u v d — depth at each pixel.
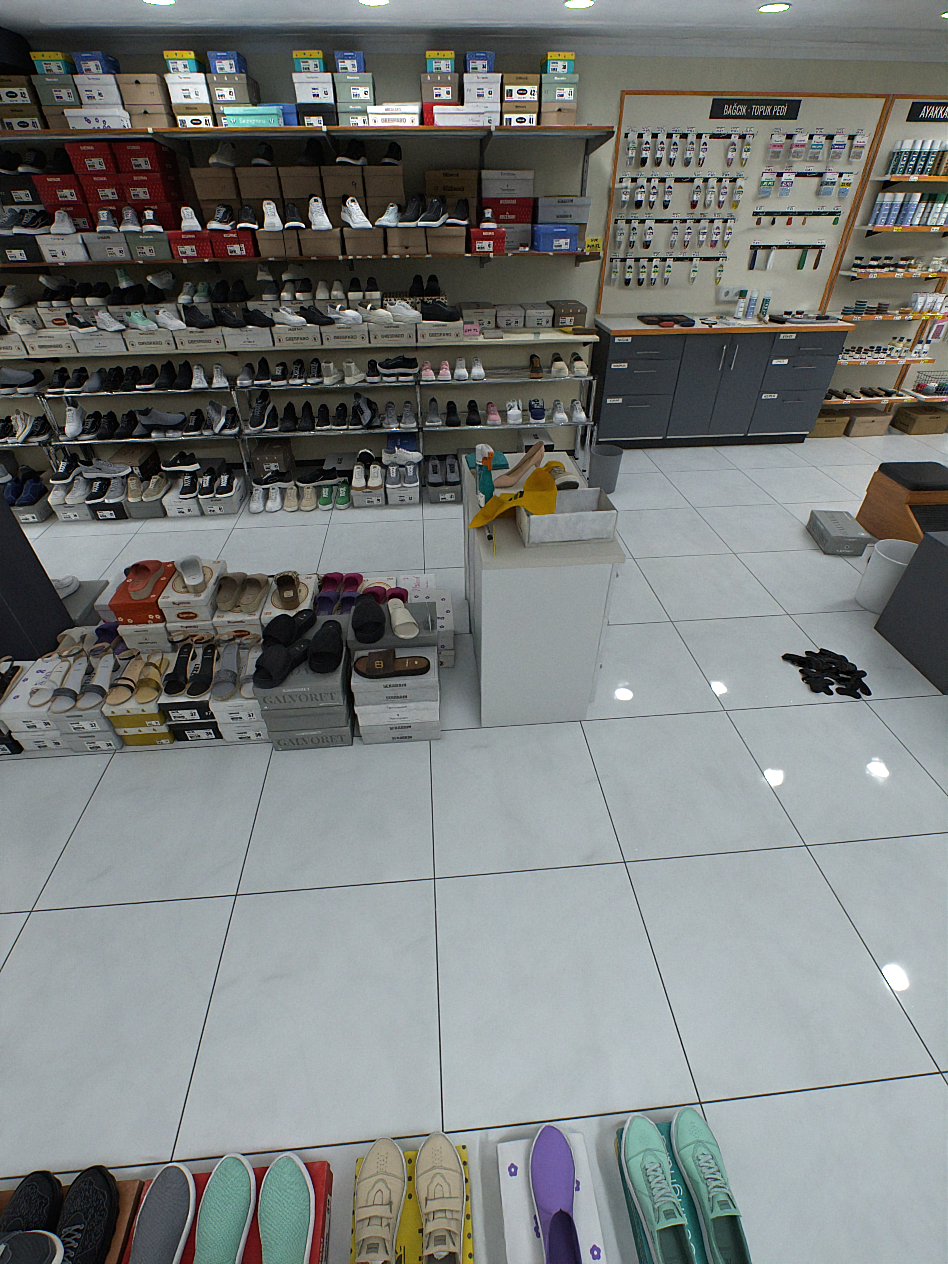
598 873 1.733
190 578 2.240
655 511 3.682
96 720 2.026
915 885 1.691
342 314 3.525
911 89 3.610
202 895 1.685
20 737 2.070
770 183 3.812
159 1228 1.011
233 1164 1.093
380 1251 0.976
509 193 3.595
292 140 3.518
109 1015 1.436
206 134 3.132
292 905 1.660
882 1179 1.183
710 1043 1.381
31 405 3.873
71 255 3.300
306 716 2.019
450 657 2.447
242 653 2.242
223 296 3.503
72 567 3.182
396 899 1.673
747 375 4.237
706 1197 1.039
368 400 3.824
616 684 2.396
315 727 2.057
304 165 3.227
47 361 3.717
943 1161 1.203
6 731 2.053
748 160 3.758
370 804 1.934
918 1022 1.410
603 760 2.077
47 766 2.070
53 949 1.564
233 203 3.400
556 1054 1.367
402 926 1.611
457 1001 1.459
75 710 1.999
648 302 4.242
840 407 4.873
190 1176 1.093
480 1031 1.406
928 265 4.134
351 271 3.976
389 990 1.481
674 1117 1.167
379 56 3.319
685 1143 1.122
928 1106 1.278
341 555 3.263
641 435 4.457
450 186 3.548
